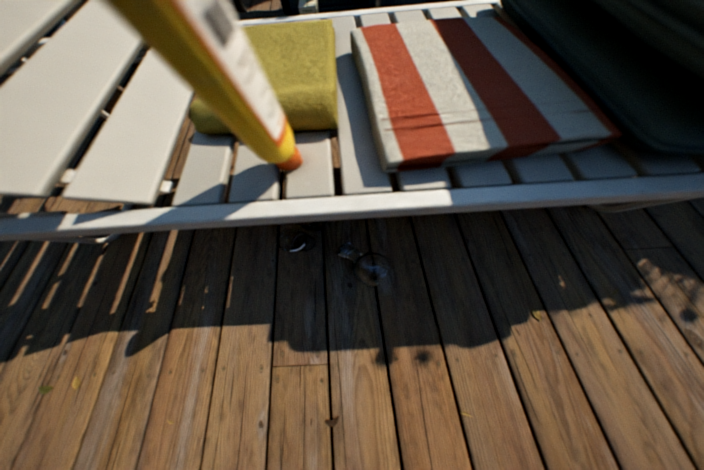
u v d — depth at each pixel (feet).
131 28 0.230
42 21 0.703
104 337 1.466
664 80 0.565
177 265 1.667
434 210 0.653
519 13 0.889
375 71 0.740
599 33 0.687
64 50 0.699
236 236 1.751
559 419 1.162
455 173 0.669
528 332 1.347
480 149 0.560
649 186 0.598
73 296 1.605
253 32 0.951
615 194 0.595
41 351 1.450
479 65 0.711
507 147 0.568
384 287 1.512
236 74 0.313
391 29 0.843
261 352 1.376
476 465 1.102
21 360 1.432
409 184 0.644
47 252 1.779
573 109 0.600
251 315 1.478
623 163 0.636
